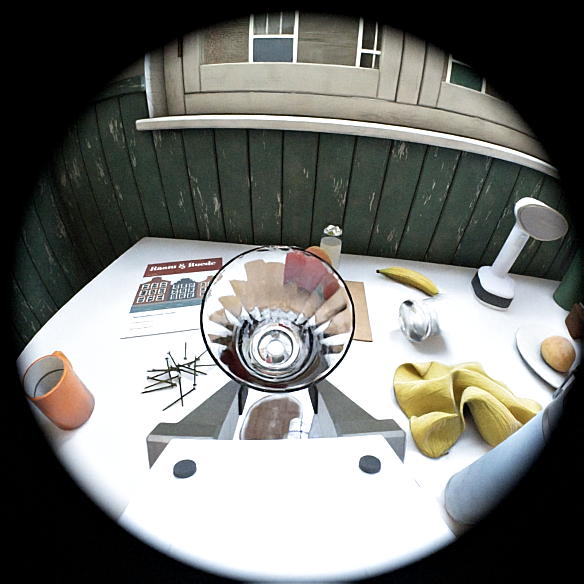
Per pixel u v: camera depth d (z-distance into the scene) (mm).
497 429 323
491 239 737
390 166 648
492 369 461
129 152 681
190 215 798
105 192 768
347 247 813
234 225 805
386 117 652
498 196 653
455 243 760
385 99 626
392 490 55
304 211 754
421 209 709
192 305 563
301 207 747
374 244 796
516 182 621
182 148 669
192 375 427
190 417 102
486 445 346
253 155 667
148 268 671
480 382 369
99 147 673
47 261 770
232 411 119
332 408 114
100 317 520
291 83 624
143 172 718
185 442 73
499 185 634
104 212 816
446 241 760
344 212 747
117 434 335
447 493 282
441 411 374
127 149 680
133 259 711
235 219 792
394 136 572
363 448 72
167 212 800
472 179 636
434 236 756
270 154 662
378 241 788
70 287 891
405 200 699
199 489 54
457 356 486
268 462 66
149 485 53
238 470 62
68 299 884
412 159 629
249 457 68
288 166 677
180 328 506
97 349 452
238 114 687
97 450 312
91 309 537
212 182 724
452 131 648
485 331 545
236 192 737
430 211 709
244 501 52
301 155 656
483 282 619
